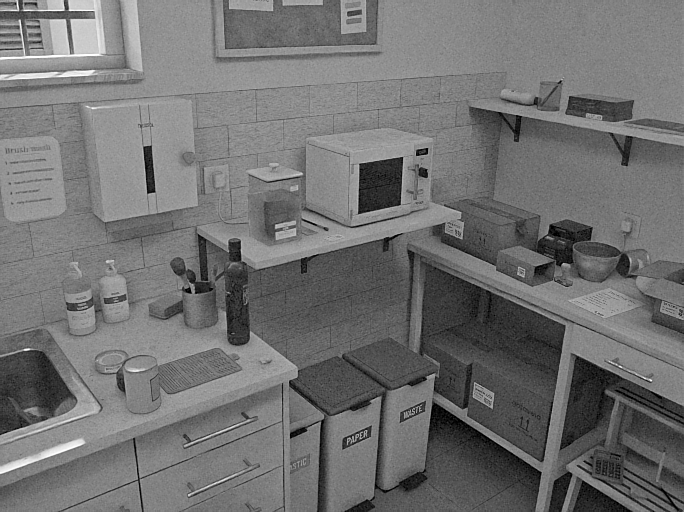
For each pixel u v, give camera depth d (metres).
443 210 2.256
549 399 2.302
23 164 1.691
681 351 1.865
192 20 1.854
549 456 2.315
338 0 2.101
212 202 2.062
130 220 1.850
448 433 2.901
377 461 2.519
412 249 2.638
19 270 1.768
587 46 2.397
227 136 2.023
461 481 2.613
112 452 1.461
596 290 2.250
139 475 1.525
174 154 1.816
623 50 2.293
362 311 2.619
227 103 1.989
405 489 2.564
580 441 2.505
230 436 1.657
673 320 1.978
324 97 2.197
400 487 2.574
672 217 2.278
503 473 2.661
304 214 2.183
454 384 2.694
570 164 2.558
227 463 1.678
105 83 1.763
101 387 1.564
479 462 2.722
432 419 2.995
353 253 2.494
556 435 2.271
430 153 2.177
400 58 2.353
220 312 1.946
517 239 2.458
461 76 2.554
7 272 1.750
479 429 2.577
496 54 2.647
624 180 2.392
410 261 2.700
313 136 2.218
